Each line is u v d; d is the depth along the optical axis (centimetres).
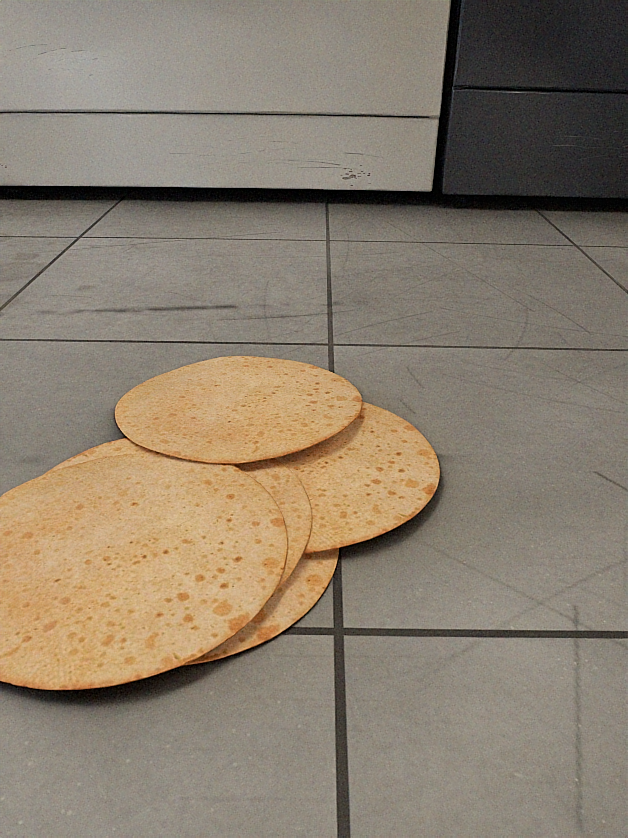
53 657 29.5
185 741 27.1
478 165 100.9
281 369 55.0
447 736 27.5
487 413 50.3
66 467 41.9
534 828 24.3
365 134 100.4
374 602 33.8
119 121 99.9
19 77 96.5
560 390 53.6
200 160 102.7
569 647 31.5
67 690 29.1
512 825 24.4
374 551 37.1
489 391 53.3
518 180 102.0
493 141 99.1
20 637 30.6
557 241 90.3
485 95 95.9
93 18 92.5
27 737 27.1
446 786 25.7
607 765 26.4
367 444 45.2
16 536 36.2
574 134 98.5
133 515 37.8
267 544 35.9
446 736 27.5
